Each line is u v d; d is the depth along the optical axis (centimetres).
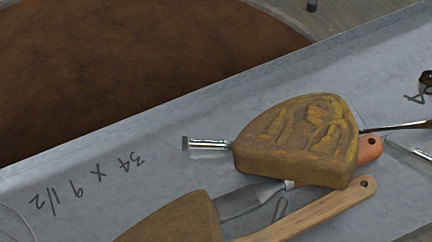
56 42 127.7
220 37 126.6
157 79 137.0
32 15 122.0
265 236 98.2
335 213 99.9
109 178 105.9
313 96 109.1
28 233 102.3
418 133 109.3
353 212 104.1
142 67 135.1
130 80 137.3
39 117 138.3
